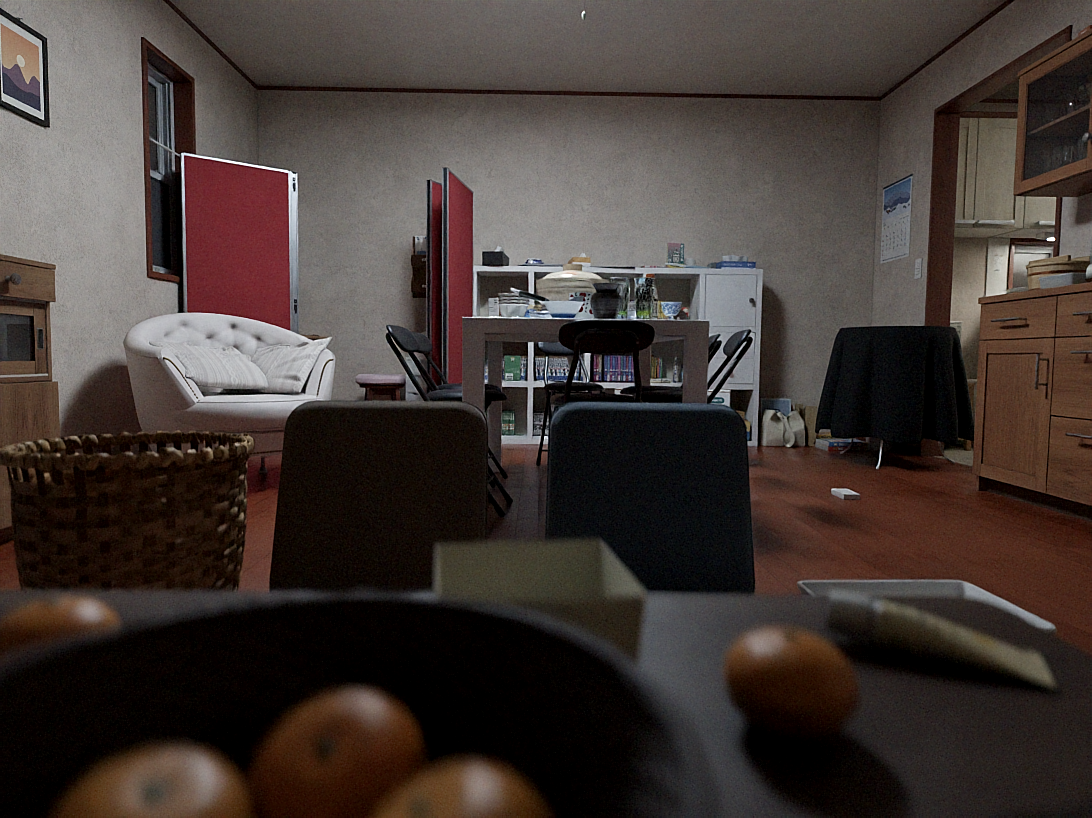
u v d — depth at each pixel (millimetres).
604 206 4771
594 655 247
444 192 3858
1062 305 2557
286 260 3973
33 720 232
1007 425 2861
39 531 1153
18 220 2552
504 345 4808
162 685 265
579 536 1457
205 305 3726
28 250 2604
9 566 1831
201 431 2699
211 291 3741
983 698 376
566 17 3693
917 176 4281
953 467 3752
